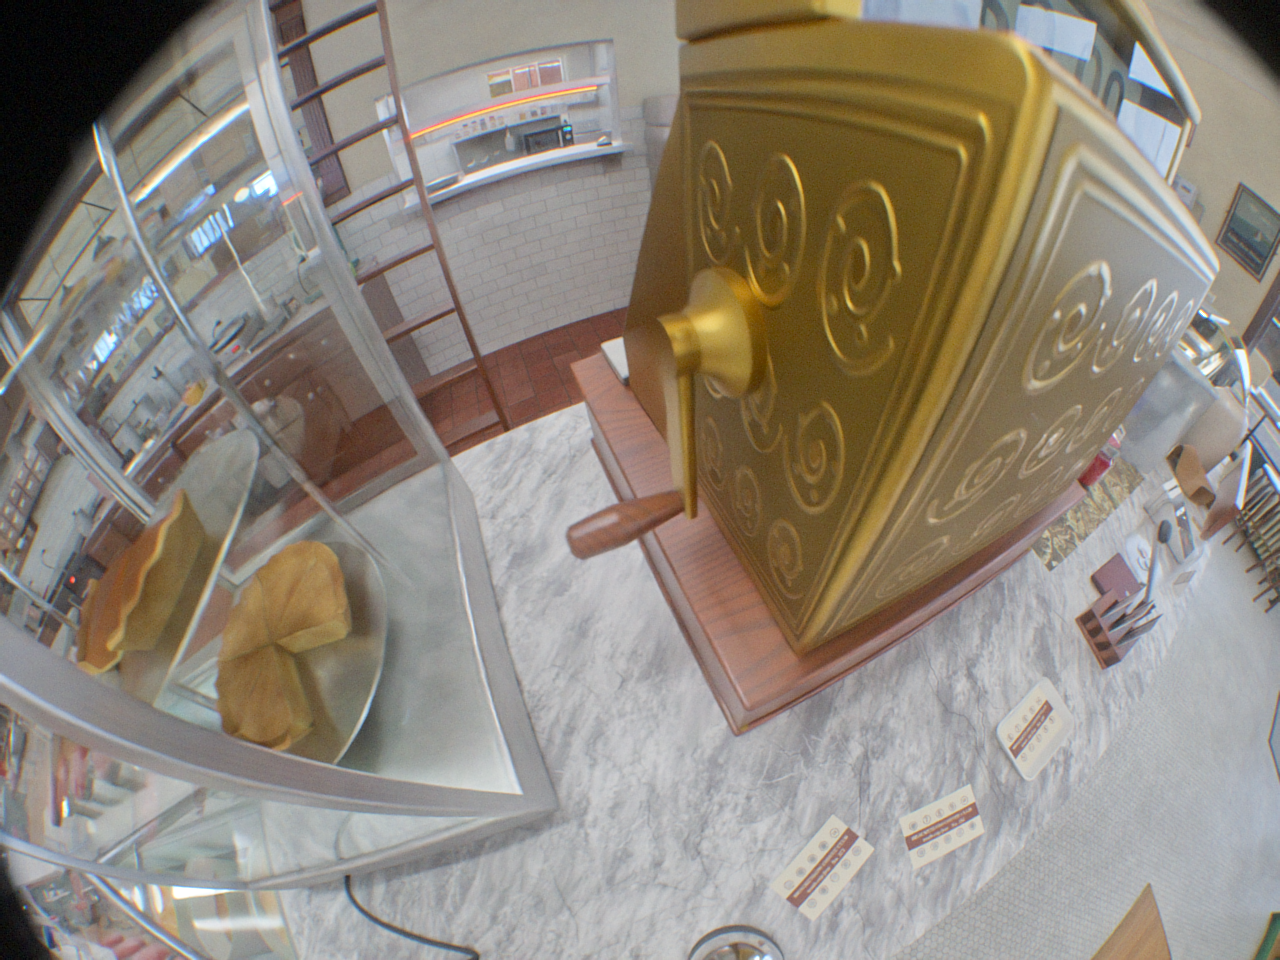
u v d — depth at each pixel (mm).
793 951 280
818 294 113
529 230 1761
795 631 255
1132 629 374
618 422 381
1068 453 216
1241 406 390
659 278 217
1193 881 734
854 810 341
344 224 1154
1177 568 459
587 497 509
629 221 1971
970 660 405
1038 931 844
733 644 279
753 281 139
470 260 1735
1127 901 805
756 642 280
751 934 274
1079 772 334
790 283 121
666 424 336
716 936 276
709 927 294
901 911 291
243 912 331
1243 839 716
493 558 469
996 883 961
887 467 123
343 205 1070
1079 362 113
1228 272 938
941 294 75
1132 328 109
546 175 1529
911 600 293
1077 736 354
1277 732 914
